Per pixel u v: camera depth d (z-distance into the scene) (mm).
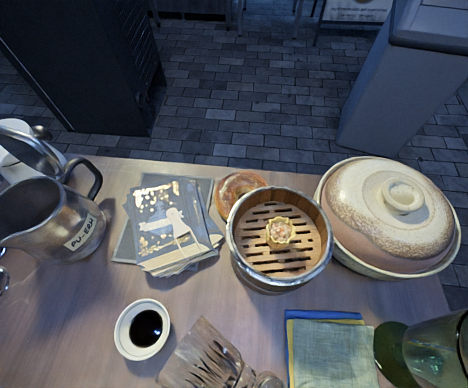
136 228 393
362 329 325
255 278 269
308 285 373
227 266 388
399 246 297
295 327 325
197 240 388
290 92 1749
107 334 343
